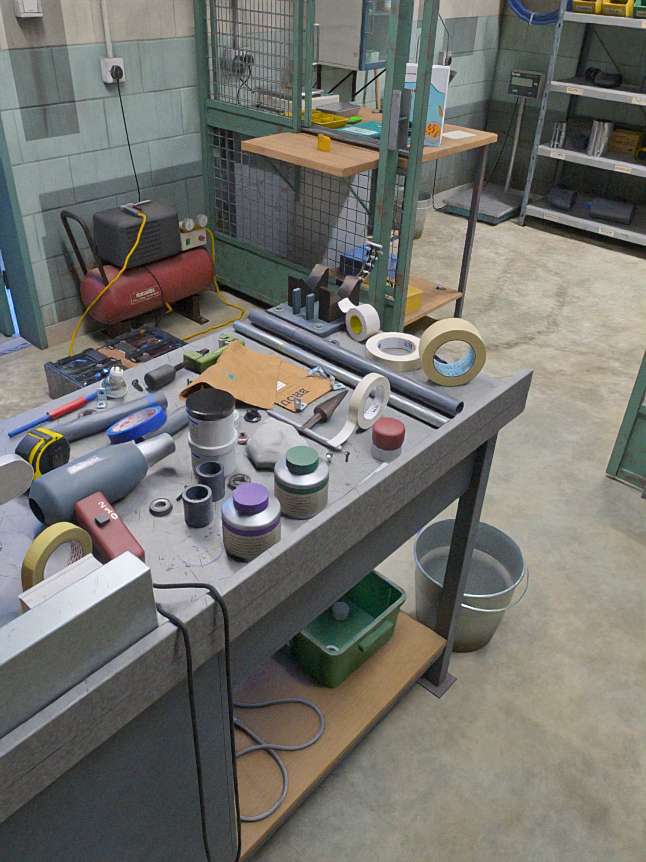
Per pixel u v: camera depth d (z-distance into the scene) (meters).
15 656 0.662
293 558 0.939
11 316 3.261
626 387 3.139
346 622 1.749
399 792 1.604
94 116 2.963
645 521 2.402
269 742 1.485
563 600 2.096
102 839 0.921
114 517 0.959
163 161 3.302
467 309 3.751
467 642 1.891
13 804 0.716
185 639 0.806
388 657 1.673
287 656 1.665
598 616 2.051
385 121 2.591
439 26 4.402
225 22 3.252
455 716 1.767
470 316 3.682
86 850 0.903
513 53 4.919
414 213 2.790
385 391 1.234
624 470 2.535
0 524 1.005
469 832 1.537
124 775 0.900
